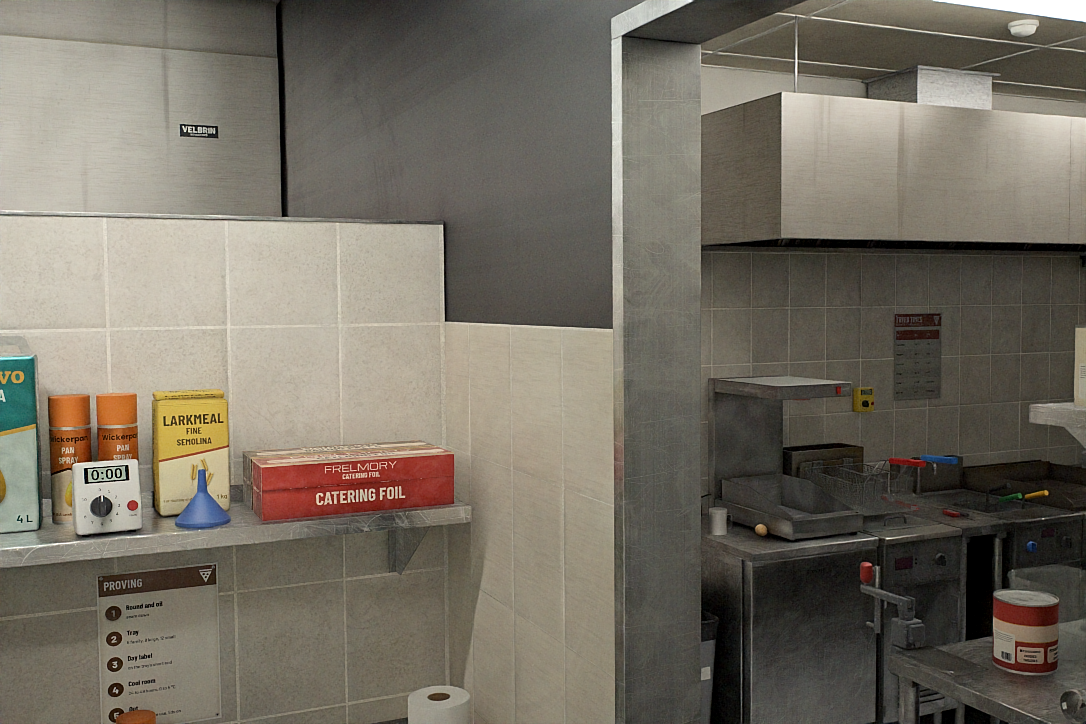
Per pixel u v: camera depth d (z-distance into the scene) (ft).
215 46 11.644
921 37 13.841
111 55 11.162
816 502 14.846
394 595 7.123
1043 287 18.397
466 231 6.783
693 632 5.142
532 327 5.865
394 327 7.035
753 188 12.733
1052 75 16.297
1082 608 18.411
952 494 17.061
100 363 6.311
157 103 11.369
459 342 6.927
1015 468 17.897
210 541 5.821
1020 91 17.549
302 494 6.116
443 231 7.181
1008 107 17.881
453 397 7.065
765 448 15.524
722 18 4.553
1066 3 11.387
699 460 5.109
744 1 4.295
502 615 6.397
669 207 4.974
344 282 6.884
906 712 9.272
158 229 6.407
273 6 11.876
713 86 15.502
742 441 15.353
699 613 5.151
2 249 6.070
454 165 6.945
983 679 8.729
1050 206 14.005
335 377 6.890
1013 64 15.500
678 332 5.026
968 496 17.135
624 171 4.868
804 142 12.344
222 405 6.255
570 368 5.445
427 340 7.132
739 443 15.334
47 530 5.831
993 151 13.549
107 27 11.194
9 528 5.758
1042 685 8.584
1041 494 15.490
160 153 11.405
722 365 15.786
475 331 6.657
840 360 16.678
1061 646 9.534
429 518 6.331
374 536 7.047
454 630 7.194
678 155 4.980
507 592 6.313
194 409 6.181
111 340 6.330
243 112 11.735
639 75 4.876
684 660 5.129
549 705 5.814
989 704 8.324
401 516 6.260
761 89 15.845
